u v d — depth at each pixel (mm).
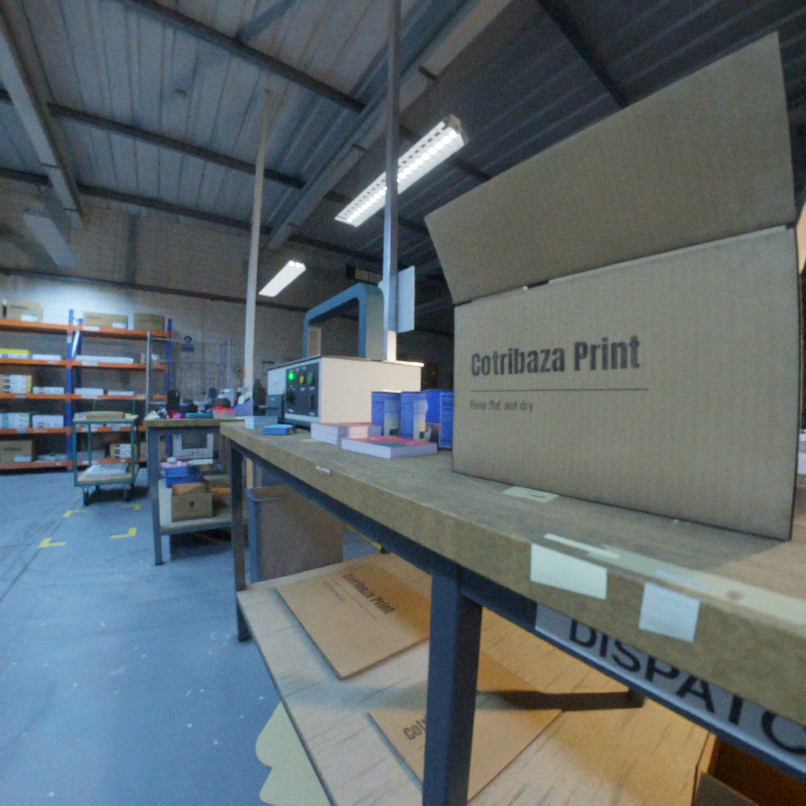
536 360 347
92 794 658
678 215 232
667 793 529
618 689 789
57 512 2520
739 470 214
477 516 268
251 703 976
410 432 740
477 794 556
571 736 668
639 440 270
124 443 4405
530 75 2546
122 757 756
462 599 311
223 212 4819
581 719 710
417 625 1076
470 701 326
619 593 168
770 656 116
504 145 3421
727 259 218
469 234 373
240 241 5652
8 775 664
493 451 391
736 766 432
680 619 144
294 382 1068
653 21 1991
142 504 2893
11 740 748
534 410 350
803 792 368
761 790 404
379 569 1471
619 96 2522
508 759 619
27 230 3963
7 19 1792
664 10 1908
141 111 2868
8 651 1053
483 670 878
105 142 3209
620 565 177
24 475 3628
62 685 950
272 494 1607
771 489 200
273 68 2403
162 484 2806
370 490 376
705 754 347
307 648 969
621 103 2589
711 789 303
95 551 1919
